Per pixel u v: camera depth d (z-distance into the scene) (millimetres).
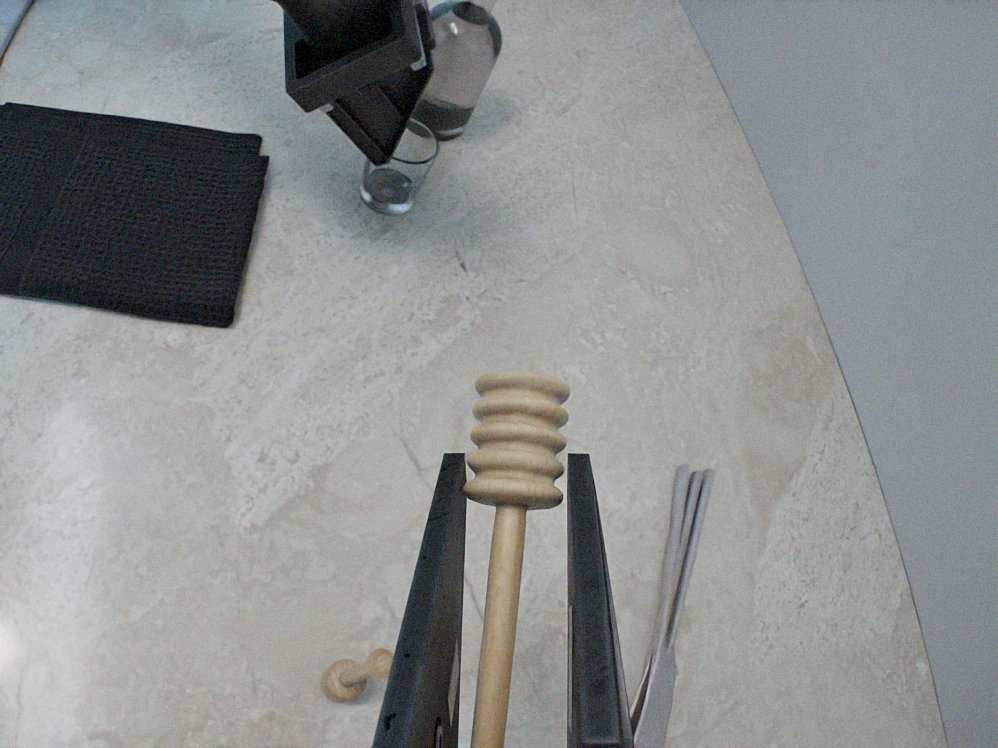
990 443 461
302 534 376
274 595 354
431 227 519
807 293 652
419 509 408
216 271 424
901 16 547
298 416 409
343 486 398
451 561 125
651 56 775
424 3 366
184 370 396
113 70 488
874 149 584
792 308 631
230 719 315
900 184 556
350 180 514
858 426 585
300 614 354
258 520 370
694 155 698
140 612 324
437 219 525
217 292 414
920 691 468
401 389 443
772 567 477
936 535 499
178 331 407
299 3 318
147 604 327
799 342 610
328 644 351
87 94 468
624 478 470
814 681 441
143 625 321
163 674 313
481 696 128
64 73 469
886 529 537
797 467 533
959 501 482
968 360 486
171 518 353
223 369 406
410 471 418
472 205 546
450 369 463
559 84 675
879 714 445
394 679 91
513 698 370
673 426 507
